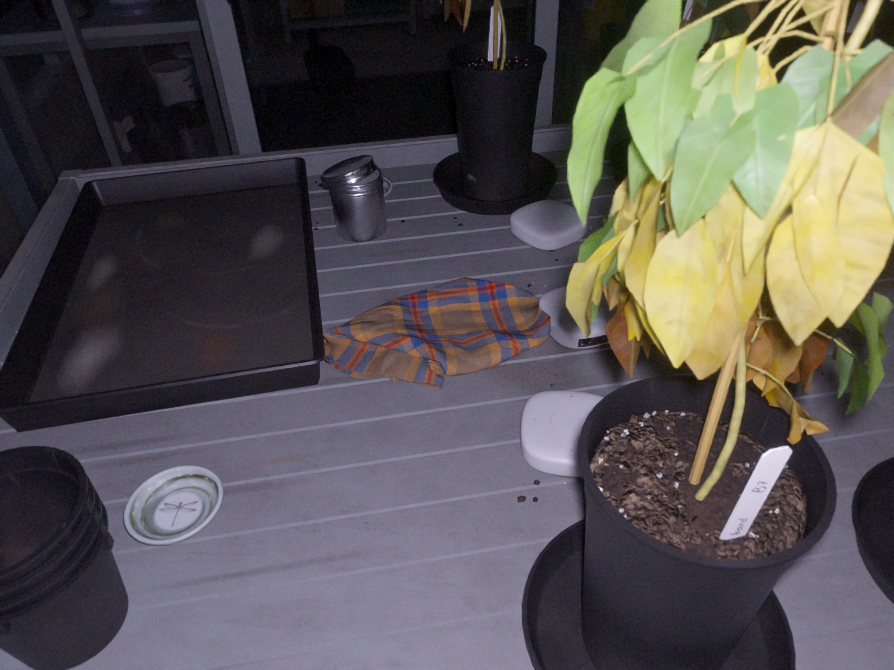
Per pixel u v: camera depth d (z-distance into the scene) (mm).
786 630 570
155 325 956
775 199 263
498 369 873
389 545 679
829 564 650
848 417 794
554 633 601
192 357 901
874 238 255
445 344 881
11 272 994
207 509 705
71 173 1237
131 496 704
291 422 811
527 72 1059
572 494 720
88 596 559
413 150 1313
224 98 2071
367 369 874
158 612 631
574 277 371
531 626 591
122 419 822
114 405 808
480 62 1135
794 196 246
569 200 1212
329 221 1173
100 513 558
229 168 1238
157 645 607
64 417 805
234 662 597
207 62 2080
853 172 246
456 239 1117
